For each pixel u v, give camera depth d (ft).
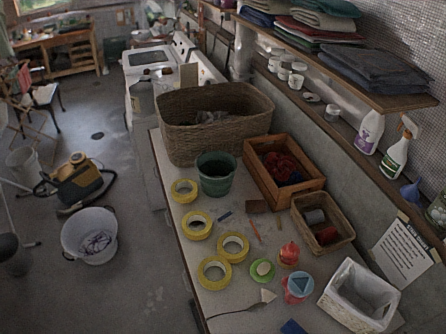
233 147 4.771
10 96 7.873
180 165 4.343
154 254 6.245
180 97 4.793
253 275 2.953
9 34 11.956
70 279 5.524
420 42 2.184
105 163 8.611
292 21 2.946
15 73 6.809
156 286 5.628
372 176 2.932
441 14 1.851
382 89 2.039
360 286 2.633
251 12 3.769
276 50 4.534
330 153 3.574
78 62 13.864
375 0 2.526
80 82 13.484
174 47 8.536
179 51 7.977
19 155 7.354
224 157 3.986
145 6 14.195
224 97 5.126
